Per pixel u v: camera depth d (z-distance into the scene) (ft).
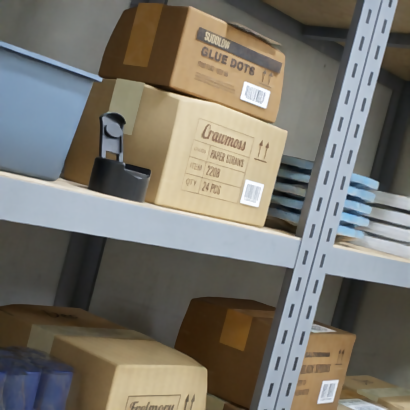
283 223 4.612
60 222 2.935
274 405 4.135
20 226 4.687
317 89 6.415
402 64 6.602
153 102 3.551
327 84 6.495
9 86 2.837
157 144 3.501
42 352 3.918
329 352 4.746
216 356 4.688
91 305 5.193
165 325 5.721
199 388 4.071
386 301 7.134
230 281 6.131
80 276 5.037
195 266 5.819
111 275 5.263
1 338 4.116
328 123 4.138
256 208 4.003
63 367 3.652
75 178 3.752
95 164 3.282
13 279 4.727
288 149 6.308
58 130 3.035
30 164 2.988
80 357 3.774
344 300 7.298
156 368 3.803
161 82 3.545
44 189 2.856
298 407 4.610
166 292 5.660
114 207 3.103
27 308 4.343
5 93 2.834
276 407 4.131
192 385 4.021
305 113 6.368
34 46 4.512
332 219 4.148
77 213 2.982
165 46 3.559
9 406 3.427
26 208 2.818
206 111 3.588
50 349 3.888
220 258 5.996
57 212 2.916
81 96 3.068
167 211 3.321
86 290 4.991
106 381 3.655
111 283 5.277
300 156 6.434
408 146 7.205
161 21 3.601
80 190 3.026
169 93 3.529
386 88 7.114
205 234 3.500
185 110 3.508
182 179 3.551
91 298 4.998
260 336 4.558
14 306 4.328
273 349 4.014
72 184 3.416
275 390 4.094
